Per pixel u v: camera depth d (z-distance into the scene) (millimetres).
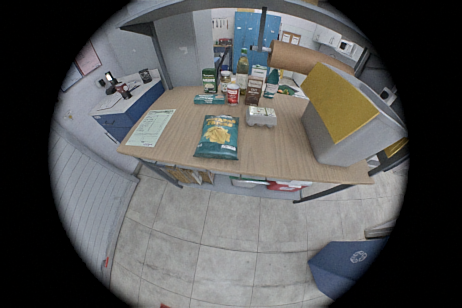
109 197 803
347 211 1002
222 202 1149
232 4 272
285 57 385
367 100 156
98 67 527
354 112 195
